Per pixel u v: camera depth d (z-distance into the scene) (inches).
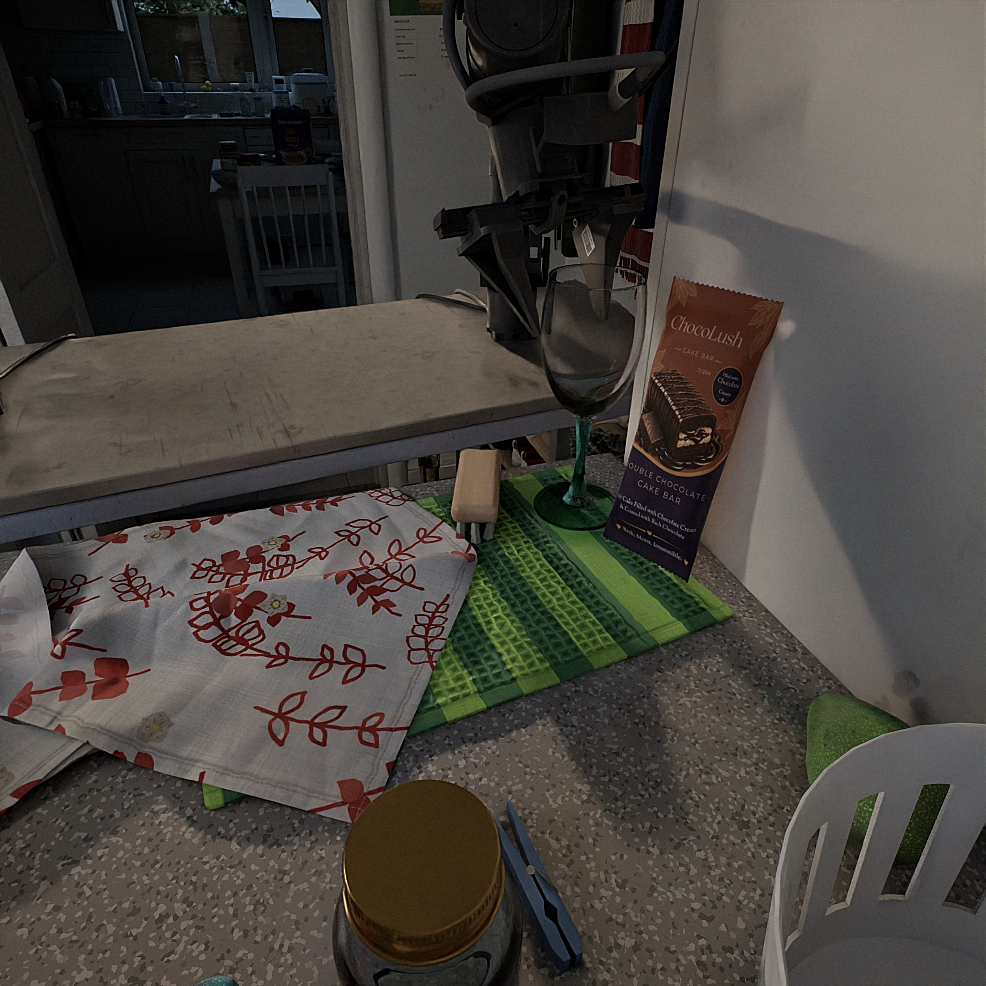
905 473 13.31
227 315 152.16
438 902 7.65
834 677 16.03
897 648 14.21
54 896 11.64
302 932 11.19
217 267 188.30
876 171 12.82
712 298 16.84
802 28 13.89
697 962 10.87
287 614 17.20
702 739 14.50
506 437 27.07
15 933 11.14
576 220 20.35
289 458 23.51
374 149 67.36
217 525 20.92
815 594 16.28
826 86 13.57
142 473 21.63
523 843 12.12
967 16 10.81
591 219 19.81
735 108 16.12
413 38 64.08
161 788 13.40
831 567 15.63
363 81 64.07
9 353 30.32
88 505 21.47
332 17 63.21
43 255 60.86
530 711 15.09
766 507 17.46
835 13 13.10
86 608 17.59
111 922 11.29
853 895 10.48
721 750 14.27
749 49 15.38
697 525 18.08
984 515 11.92
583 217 20.19
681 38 17.72
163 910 11.46
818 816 8.80
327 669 15.89
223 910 11.47
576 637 16.91
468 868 7.98
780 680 15.93
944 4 11.11
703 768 13.90
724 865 12.21
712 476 17.45
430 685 15.56
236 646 16.36
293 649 16.35
